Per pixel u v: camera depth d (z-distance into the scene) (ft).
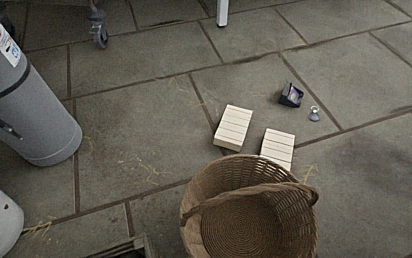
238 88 3.435
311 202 1.891
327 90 3.405
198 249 1.967
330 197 2.508
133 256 2.135
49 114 2.334
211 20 4.461
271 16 4.535
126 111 3.190
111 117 3.131
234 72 3.632
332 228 2.330
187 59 3.810
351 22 4.414
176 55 3.870
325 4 4.793
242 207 2.425
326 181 2.611
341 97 3.327
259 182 2.406
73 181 2.618
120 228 2.330
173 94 3.370
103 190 2.557
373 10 4.656
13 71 1.891
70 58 3.829
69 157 2.788
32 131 2.261
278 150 2.642
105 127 3.038
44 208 2.446
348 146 2.868
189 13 4.604
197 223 2.249
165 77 3.583
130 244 1.935
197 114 3.158
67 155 2.740
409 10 4.655
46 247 2.235
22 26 4.360
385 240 2.267
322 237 2.283
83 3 3.497
